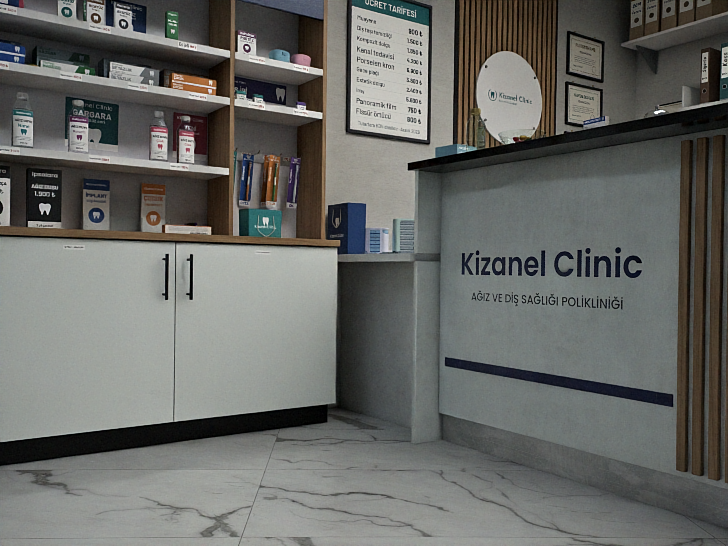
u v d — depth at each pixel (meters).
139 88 2.695
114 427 2.553
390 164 3.696
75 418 2.478
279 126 3.287
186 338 2.699
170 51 2.838
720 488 1.920
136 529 1.837
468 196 2.696
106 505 2.019
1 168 2.491
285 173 3.308
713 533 1.869
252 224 2.887
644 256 2.083
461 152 2.717
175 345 2.675
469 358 2.686
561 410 2.329
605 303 2.191
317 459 2.525
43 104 2.718
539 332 2.406
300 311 2.978
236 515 1.946
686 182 1.962
